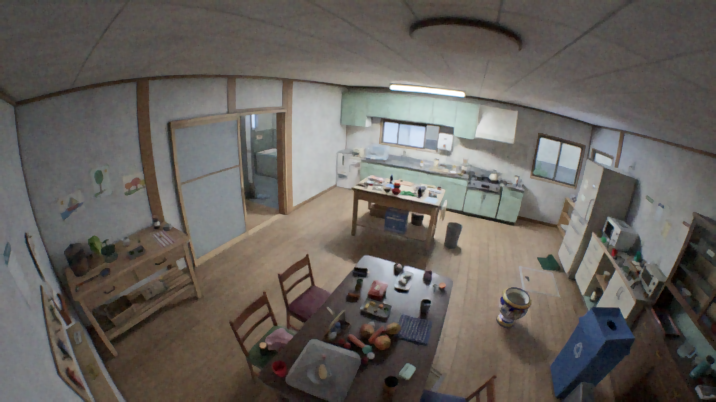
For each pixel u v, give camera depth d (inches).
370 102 224.55
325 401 44.12
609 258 83.94
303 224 183.04
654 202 68.65
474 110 188.49
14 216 21.80
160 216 102.02
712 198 27.89
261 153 278.84
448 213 214.40
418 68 87.98
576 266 119.49
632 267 71.15
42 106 39.14
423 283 83.86
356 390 47.21
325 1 28.74
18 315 11.34
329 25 40.75
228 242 145.54
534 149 186.53
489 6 22.95
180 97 98.85
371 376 50.87
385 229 162.53
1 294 9.12
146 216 95.22
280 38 50.06
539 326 93.35
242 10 29.79
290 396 44.35
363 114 231.04
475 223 197.91
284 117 169.73
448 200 213.65
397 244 164.40
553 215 193.00
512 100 154.63
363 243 163.75
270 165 277.42
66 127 51.78
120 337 69.74
